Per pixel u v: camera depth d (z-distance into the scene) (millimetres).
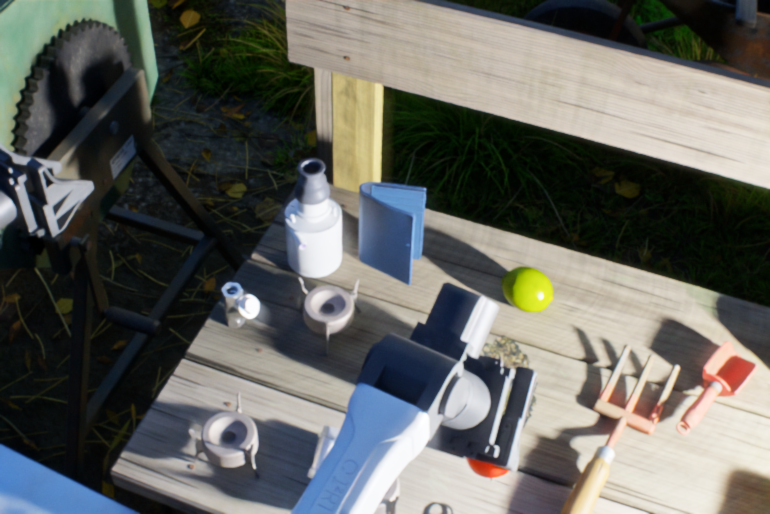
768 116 1216
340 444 835
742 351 1413
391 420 843
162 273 2575
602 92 1283
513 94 1336
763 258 2631
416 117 2874
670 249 2667
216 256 2618
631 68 1243
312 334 1420
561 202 2765
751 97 1207
